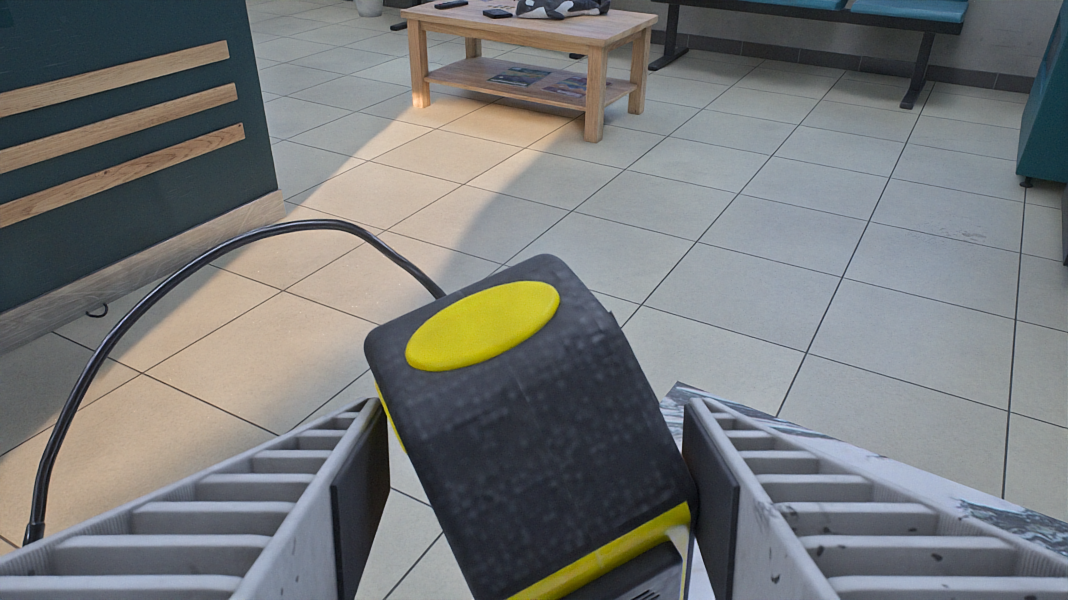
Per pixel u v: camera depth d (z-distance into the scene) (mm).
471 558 117
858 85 4039
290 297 2145
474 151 3140
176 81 2115
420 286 2207
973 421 1733
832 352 1955
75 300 2018
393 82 3973
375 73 4113
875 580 81
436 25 3391
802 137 3339
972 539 90
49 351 1911
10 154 1789
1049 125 2741
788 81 4090
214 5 2154
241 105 2324
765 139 3311
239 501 106
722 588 113
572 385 122
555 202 2721
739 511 107
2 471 1558
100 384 1802
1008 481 1574
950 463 1616
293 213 2611
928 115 3620
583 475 121
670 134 3351
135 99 2026
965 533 94
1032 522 536
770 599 93
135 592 80
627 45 4734
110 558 89
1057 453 1648
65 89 1857
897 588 80
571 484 120
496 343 124
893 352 1959
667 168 3011
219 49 2196
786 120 3534
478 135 3305
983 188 2879
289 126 3366
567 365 122
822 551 88
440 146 3184
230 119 2302
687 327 2044
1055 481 1577
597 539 120
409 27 3442
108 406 1734
